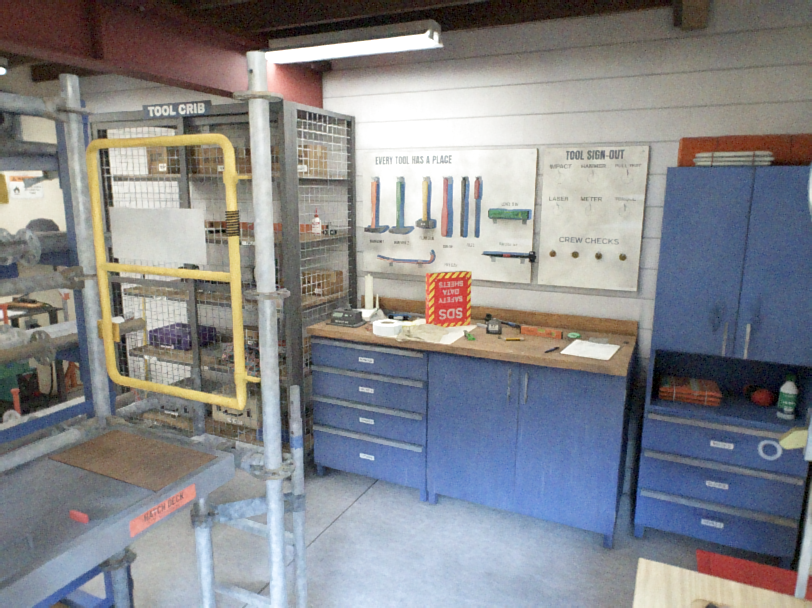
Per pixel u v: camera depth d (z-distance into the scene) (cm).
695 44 272.5
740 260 241.6
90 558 123.8
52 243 191.2
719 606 109.2
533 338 298.9
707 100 274.4
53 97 164.7
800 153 244.6
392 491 324.7
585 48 293.1
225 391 385.0
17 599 110.1
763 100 265.0
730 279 244.4
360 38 278.1
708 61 271.5
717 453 258.6
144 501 137.8
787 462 247.2
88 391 199.8
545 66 302.8
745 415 257.9
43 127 439.6
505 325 327.4
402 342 295.2
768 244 236.4
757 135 254.0
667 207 249.9
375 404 313.8
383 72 342.1
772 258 236.6
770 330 241.4
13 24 194.6
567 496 275.8
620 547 275.0
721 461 258.4
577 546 275.5
